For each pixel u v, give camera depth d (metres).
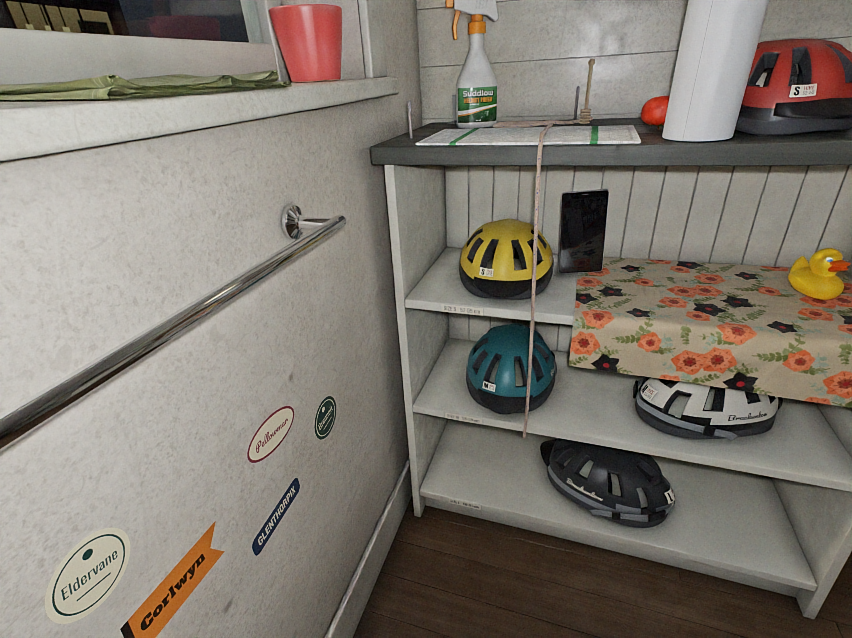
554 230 1.111
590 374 1.155
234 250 0.550
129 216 0.420
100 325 0.405
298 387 0.713
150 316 0.450
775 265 1.006
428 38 1.031
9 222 0.335
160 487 0.484
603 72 0.961
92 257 0.392
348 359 0.868
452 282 1.014
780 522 1.088
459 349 1.284
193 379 0.510
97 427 0.412
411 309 1.002
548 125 0.844
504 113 1.052
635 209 1.036
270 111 0.533
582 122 0.920
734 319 0.816
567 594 1.060
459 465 1.276
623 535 1.071
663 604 1.035
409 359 1.024
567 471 1.140
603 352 0.863
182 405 0.500
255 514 0.644
